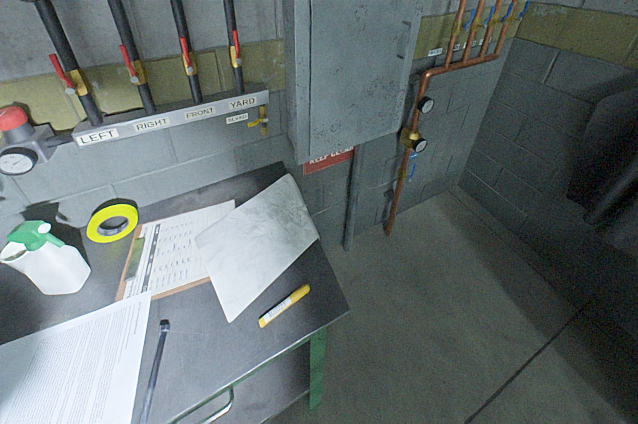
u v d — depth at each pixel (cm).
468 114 152.4
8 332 58.7
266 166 101.9
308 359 96.2
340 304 62.1
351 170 127.8
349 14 71.1
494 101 153.4
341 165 122.8
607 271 119.2
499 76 148.6
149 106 66.0
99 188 78.6
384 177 143.2
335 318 59.8
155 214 84.2
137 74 60.0
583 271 127.6
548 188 135.3
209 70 77.2
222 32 74.1
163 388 50.7
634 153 98.6
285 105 94.3
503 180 156.8
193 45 72.3
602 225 108.4
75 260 64.4
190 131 83.1
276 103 92.4
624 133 103.7
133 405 48.9
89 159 73.7
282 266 69.6
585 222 123.8
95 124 62.5
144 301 63.0
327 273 68.1
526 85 136.4
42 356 55.0
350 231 138.4
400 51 85.3
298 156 87.1
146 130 67.0
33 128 59.5
